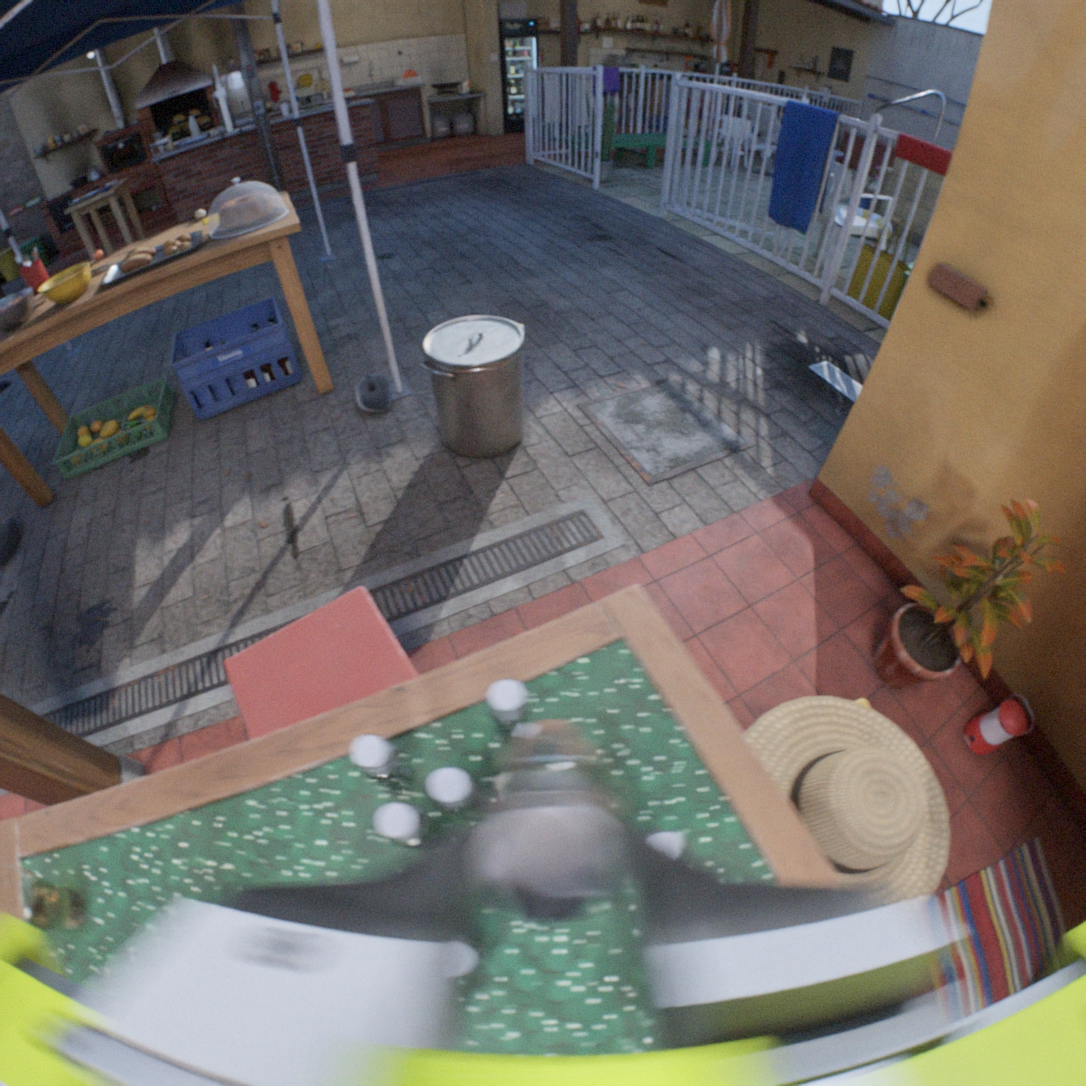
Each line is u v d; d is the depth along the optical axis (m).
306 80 5.217
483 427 1.668
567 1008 0.306
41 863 0.352
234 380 2.084
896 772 0.553
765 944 0.052
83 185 4.583
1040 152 0.547
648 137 4.705
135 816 0.395
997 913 0.744
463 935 0.084
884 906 0.056
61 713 1.189
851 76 5.282
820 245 2.991
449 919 0.073
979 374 0.912
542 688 0.486
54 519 1.715
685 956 0.053
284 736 0.455
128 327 2.870
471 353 1.527
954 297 0.877
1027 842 0.832
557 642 0.513
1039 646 0.927
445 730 0.463
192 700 1.236
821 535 1.509
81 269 1.407
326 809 0.415
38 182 4.410
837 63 5.328
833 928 0.052
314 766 0.440
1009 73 0.505
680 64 6.831
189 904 0.351
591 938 0.342
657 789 0.418
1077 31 0.327
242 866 0.378
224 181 4.044
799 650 1.268
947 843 0.559
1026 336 0.765
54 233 4.654
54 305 1.383
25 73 1.446
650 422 1.876
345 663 0.824
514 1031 0.296
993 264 0.769
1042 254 0.653
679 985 0.052
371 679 0.805
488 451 1.755
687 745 0.442
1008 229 0.699
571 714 0.468
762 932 0.057
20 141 3.882
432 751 0.450
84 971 0.291
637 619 0.525
